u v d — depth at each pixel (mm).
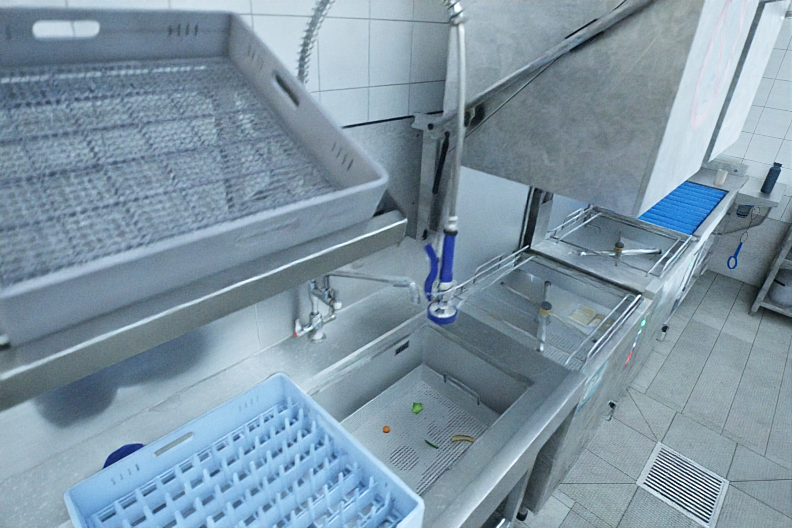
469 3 1158
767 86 3077
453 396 1496
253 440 1027
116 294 462
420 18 1465
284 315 1326
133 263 443
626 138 999
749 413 2316
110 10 677
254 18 1073
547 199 2002
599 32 943
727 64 1174
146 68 761
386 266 1602
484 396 1422
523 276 2029
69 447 981
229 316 1180
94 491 842
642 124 965
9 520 829
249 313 1226
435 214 1529
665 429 2211
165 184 621
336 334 1397
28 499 869
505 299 1853
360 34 1317
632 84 951
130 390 1046
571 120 1073
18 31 617
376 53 1389
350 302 1530
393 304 1558
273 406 1133
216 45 843
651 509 1827
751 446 2123
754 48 1421
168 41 776
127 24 710
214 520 875
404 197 1744
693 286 3496
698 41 873
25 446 910
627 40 927
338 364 1292
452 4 743
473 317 1569
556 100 1081
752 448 2112
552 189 1172
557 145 1120
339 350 1331
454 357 1463
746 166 3278
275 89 799
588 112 1038
